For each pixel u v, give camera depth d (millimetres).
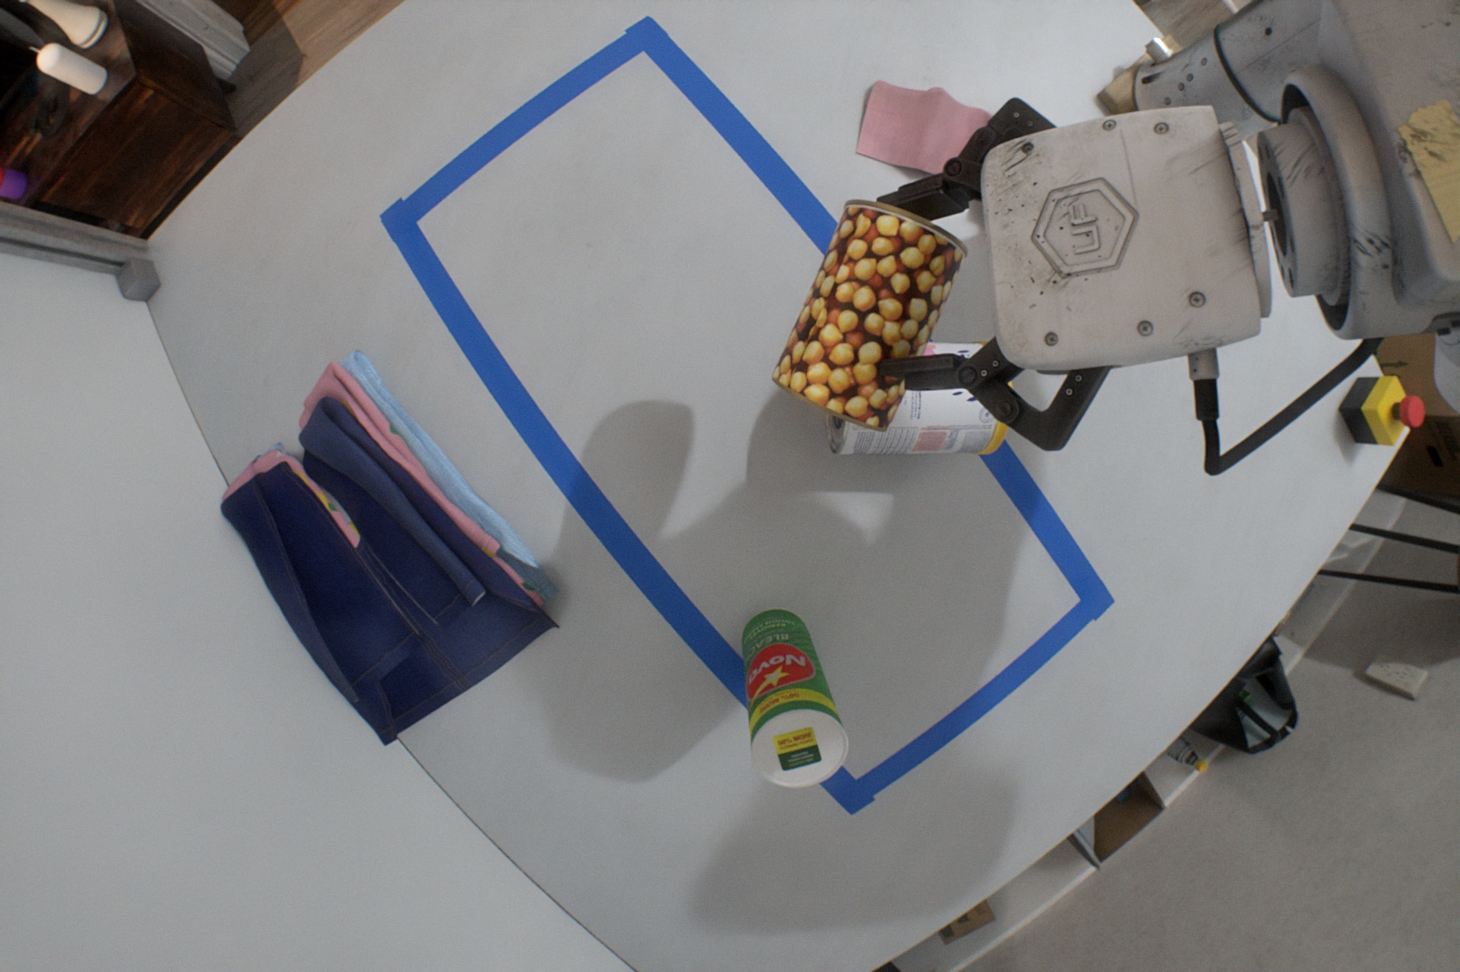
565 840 455
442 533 450
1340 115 102
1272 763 847
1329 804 690
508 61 542
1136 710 467
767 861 452
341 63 545
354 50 547
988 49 545
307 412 478
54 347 367
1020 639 479
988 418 407
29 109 820
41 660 230
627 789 463
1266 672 954
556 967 375
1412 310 94
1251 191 127
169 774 257
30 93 817
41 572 262
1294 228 123
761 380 507
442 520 449
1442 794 552
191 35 1150
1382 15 84
